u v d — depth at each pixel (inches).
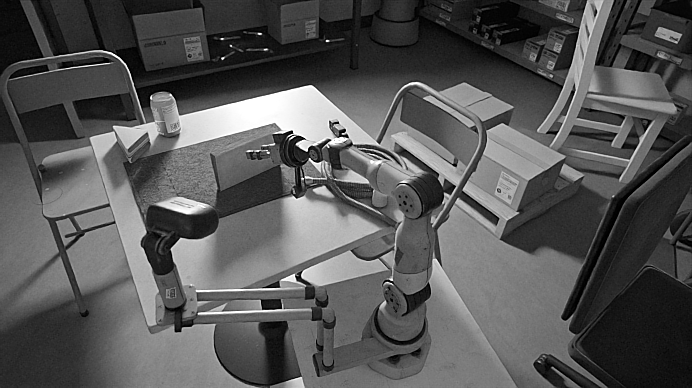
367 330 38.12
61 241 62.47
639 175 38.01
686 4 105.89
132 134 46.02
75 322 63.88
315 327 40.19
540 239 80.35
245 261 35.98
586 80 84.22
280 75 126.83
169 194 41.64
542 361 59.90
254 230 38.69
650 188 35.34
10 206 81.63
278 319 27.53
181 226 23.39
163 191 41.93
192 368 59.29
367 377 36.78
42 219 79.40
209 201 41.11
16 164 91.14
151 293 33.26
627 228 35.46
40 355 59.86
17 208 81.30
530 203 80.32
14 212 80.48
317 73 128.72
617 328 45.09
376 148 48.42
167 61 109.09
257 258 36.27
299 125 52.07
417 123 60.50
